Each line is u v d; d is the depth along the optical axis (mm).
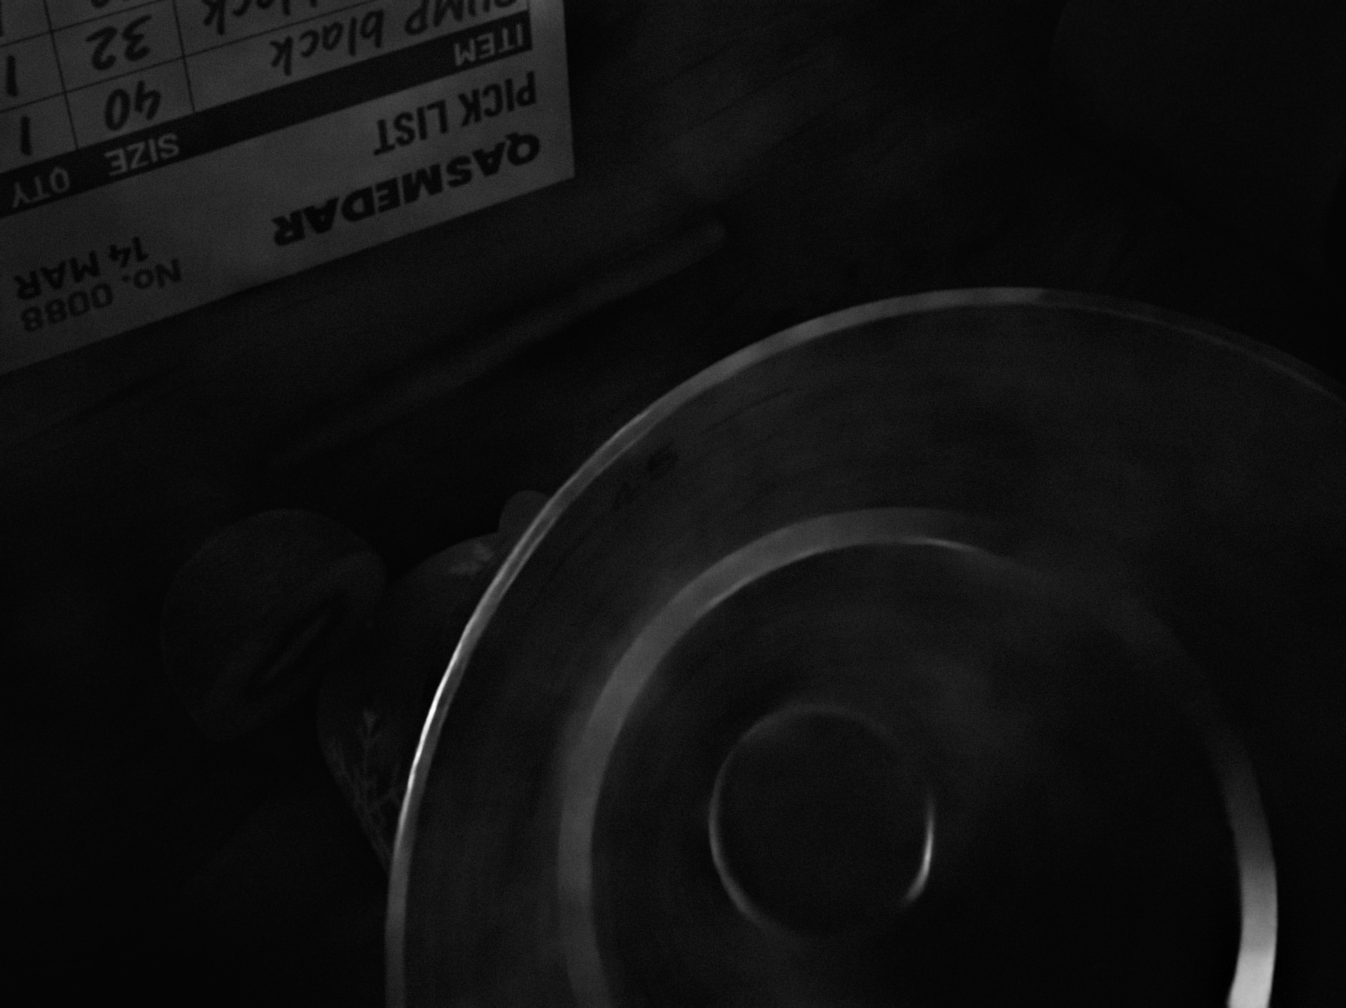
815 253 530
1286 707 99
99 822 505
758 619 108
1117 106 515
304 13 418
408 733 481
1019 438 97
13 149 402
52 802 495
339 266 460
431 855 82
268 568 447
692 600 103
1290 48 472
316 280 459
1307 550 94
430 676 158
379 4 426
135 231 424
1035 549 104
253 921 549
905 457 99
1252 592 97
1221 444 92
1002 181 551
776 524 102
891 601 110
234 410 465
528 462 517
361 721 497
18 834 495
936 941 115
